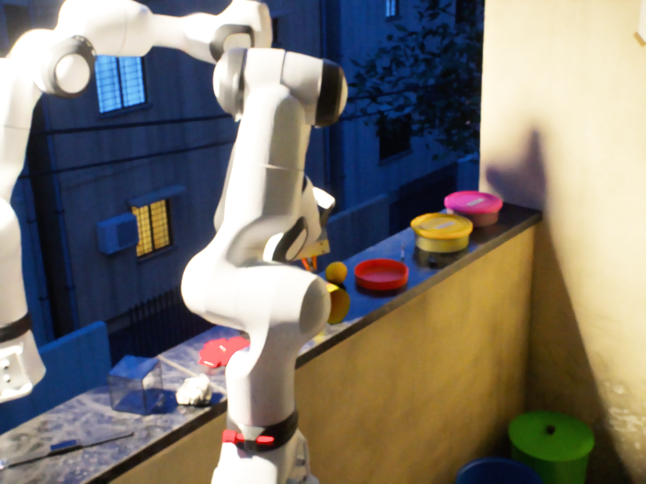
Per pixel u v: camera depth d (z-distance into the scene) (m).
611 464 2.710
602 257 2.532
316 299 1.289
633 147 2.375
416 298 2.228
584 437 2.606
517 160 2.639
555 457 2.523
